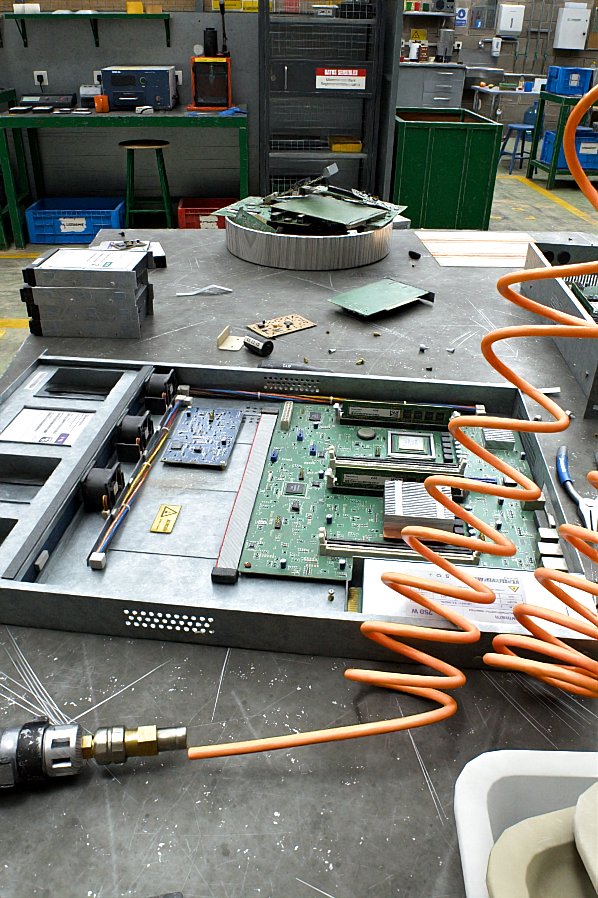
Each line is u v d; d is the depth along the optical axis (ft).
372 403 2.817
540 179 22.546
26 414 2.746
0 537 2.253
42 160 15.852
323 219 4.758
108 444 2.627
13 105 15.034
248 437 2.820
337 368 3.392
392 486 2.329
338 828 1.466
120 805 1.497
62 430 2.647
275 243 4.601
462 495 2.417
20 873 1.365
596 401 2.974
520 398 2.889
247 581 2.108
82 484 2.298
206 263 4.766
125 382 2.984
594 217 18.254
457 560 2.136
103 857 1.400
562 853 1.133
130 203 15.154
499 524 2.292
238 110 13.809
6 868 1.372
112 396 2.874
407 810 1.503
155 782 1.547
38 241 14.960
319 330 3.793
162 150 15.927
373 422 2.850
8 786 1.449
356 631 1.811
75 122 13.405
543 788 1.325
